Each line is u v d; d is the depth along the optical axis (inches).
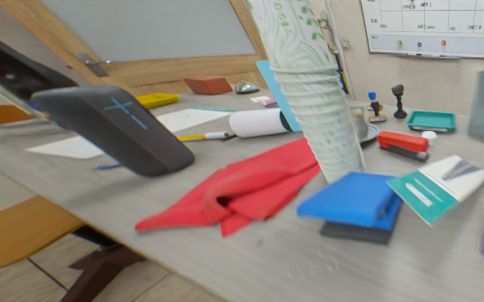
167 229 9.32
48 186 11.61
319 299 7.02
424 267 8.11
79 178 12.30
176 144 12.91
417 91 62.98
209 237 9.02
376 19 52.82
